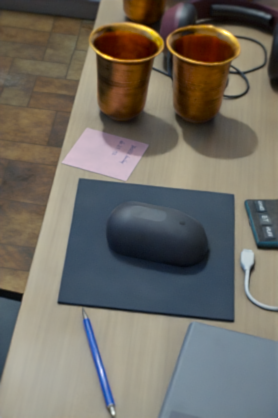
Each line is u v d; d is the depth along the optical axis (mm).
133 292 1152
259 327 1131
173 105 1393
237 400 1032
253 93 1458
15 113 2712
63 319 1119
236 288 1173
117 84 1342
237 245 1225
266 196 1295
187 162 1333
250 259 1197
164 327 1121
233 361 1069
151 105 1419
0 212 2426
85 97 1421
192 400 1028
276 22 1569
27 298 1137
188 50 1389
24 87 2800
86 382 1058
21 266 2300
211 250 1211
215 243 1220
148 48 1370
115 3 1610
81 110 1399
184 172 1318
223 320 1133
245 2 1584
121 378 1065
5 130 2656
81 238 1209
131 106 1364
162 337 1110
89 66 1477
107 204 1257
